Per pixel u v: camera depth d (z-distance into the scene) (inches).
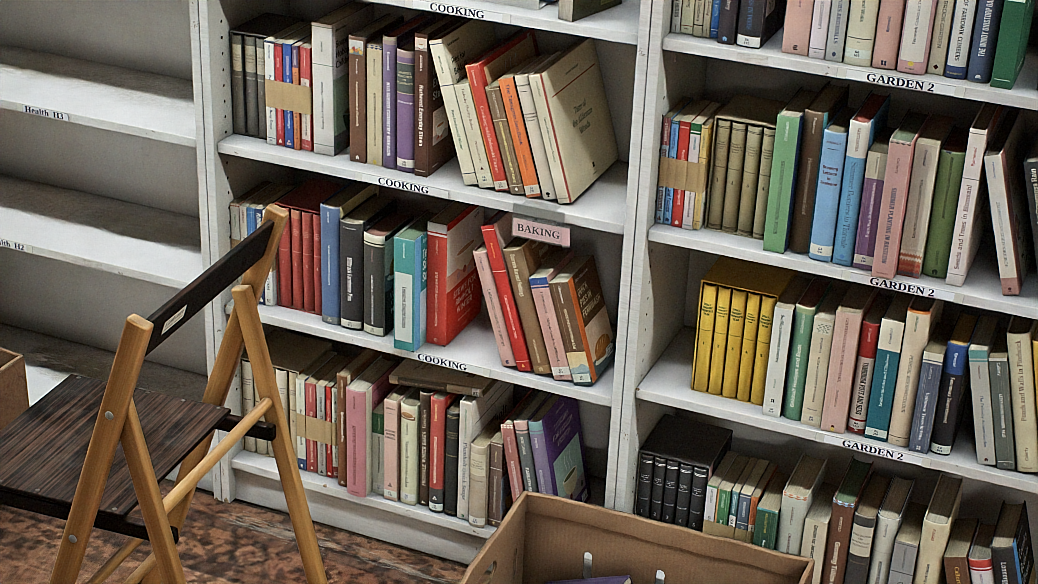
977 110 103.39
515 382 112.65
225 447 98.15
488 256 110.35
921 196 96.93
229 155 116.67
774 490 111.18
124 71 127.37
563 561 113.69
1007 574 103.99
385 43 107.73
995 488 113.07
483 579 119.78
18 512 125.18
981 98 92.53
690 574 110.43
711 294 105.63
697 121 101.55
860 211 98.55
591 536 112.14
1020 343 97.94
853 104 106.41
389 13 113.42
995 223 95.79
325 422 122.08
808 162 99.23
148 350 88.20
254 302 101.28
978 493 113.72
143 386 135.36
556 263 111.10
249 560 120.79
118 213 131.25
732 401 107.97
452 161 113.17
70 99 121.35
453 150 113.53
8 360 127.62
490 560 107.31
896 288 98.96
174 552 92.40
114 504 94.26
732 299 105.37
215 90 113.21
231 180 117.62
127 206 132.54
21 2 129.83
